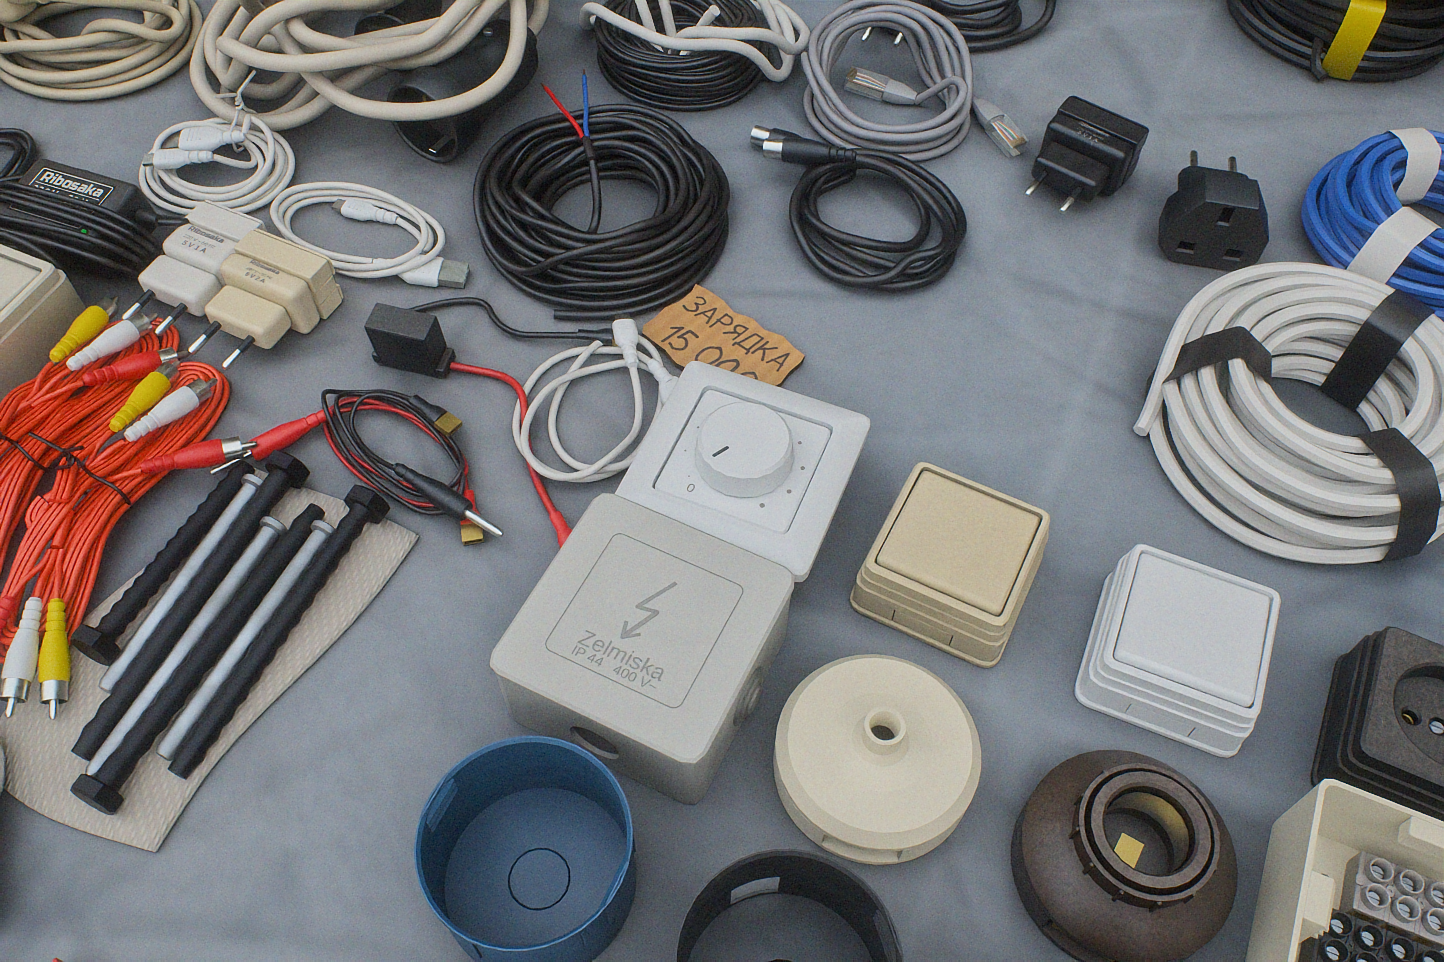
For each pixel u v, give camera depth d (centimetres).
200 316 55.0
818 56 62.5
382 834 42.3
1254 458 47.5
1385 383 51.4
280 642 45.4
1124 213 60.3
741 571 43.2
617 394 53.4
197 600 46.1
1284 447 48.2
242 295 53.7
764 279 57.4
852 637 46.8
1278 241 59.3
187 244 55.3
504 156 58.8
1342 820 40.7
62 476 47.5
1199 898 38.4
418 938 40.3
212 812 42.6
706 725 39.9
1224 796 43.2
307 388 53.5
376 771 43.6
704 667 41.1
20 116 63.8
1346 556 47.6
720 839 42.2
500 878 41.2
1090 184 58.5
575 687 40.6
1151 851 40.7
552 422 52.0
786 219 59.8
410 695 45.2
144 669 44.5
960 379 54.1
